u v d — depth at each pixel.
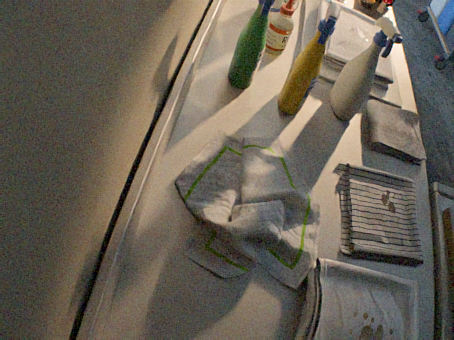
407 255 0.687
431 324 0.633
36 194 0.238
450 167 2.208
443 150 2.281
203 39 0.784
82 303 0.469
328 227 0.711
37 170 0.230
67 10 0.197
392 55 1.093
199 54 0.801
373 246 0.691
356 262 0.681
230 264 0.626
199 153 0.740
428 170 2.137
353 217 0.722
